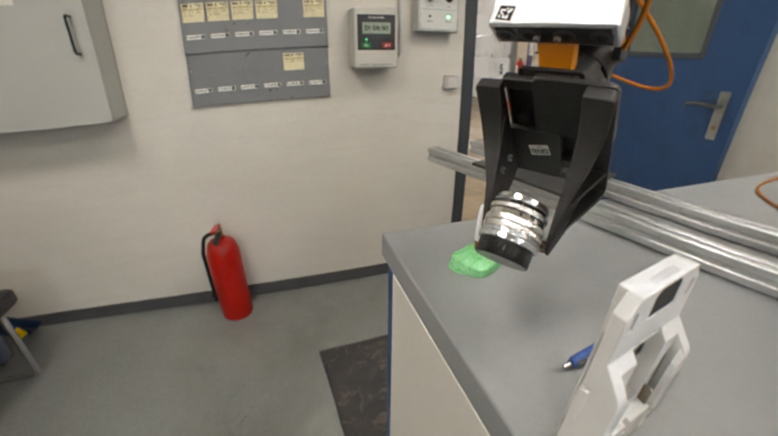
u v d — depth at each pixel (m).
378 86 1.593
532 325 0.316
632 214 0.462
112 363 1.380
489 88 0.253
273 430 1.152
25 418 1.127
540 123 0.266
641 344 0.194
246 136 1.516
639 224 0.439
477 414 0.271
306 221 1.774
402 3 1.461
